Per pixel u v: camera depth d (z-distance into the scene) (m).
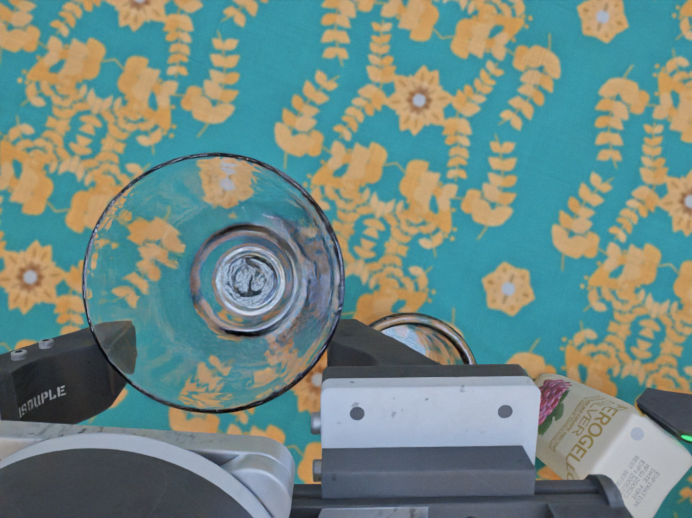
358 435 0.109
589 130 0.340
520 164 0.337
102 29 0.330
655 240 0.339
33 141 0.326
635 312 0.337
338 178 0.332
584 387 0.283
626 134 0.341
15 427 0.091
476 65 0.338
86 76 0.328
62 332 0.323
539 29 0.341
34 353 0.151
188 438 0.092
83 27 0.329
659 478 0.231
